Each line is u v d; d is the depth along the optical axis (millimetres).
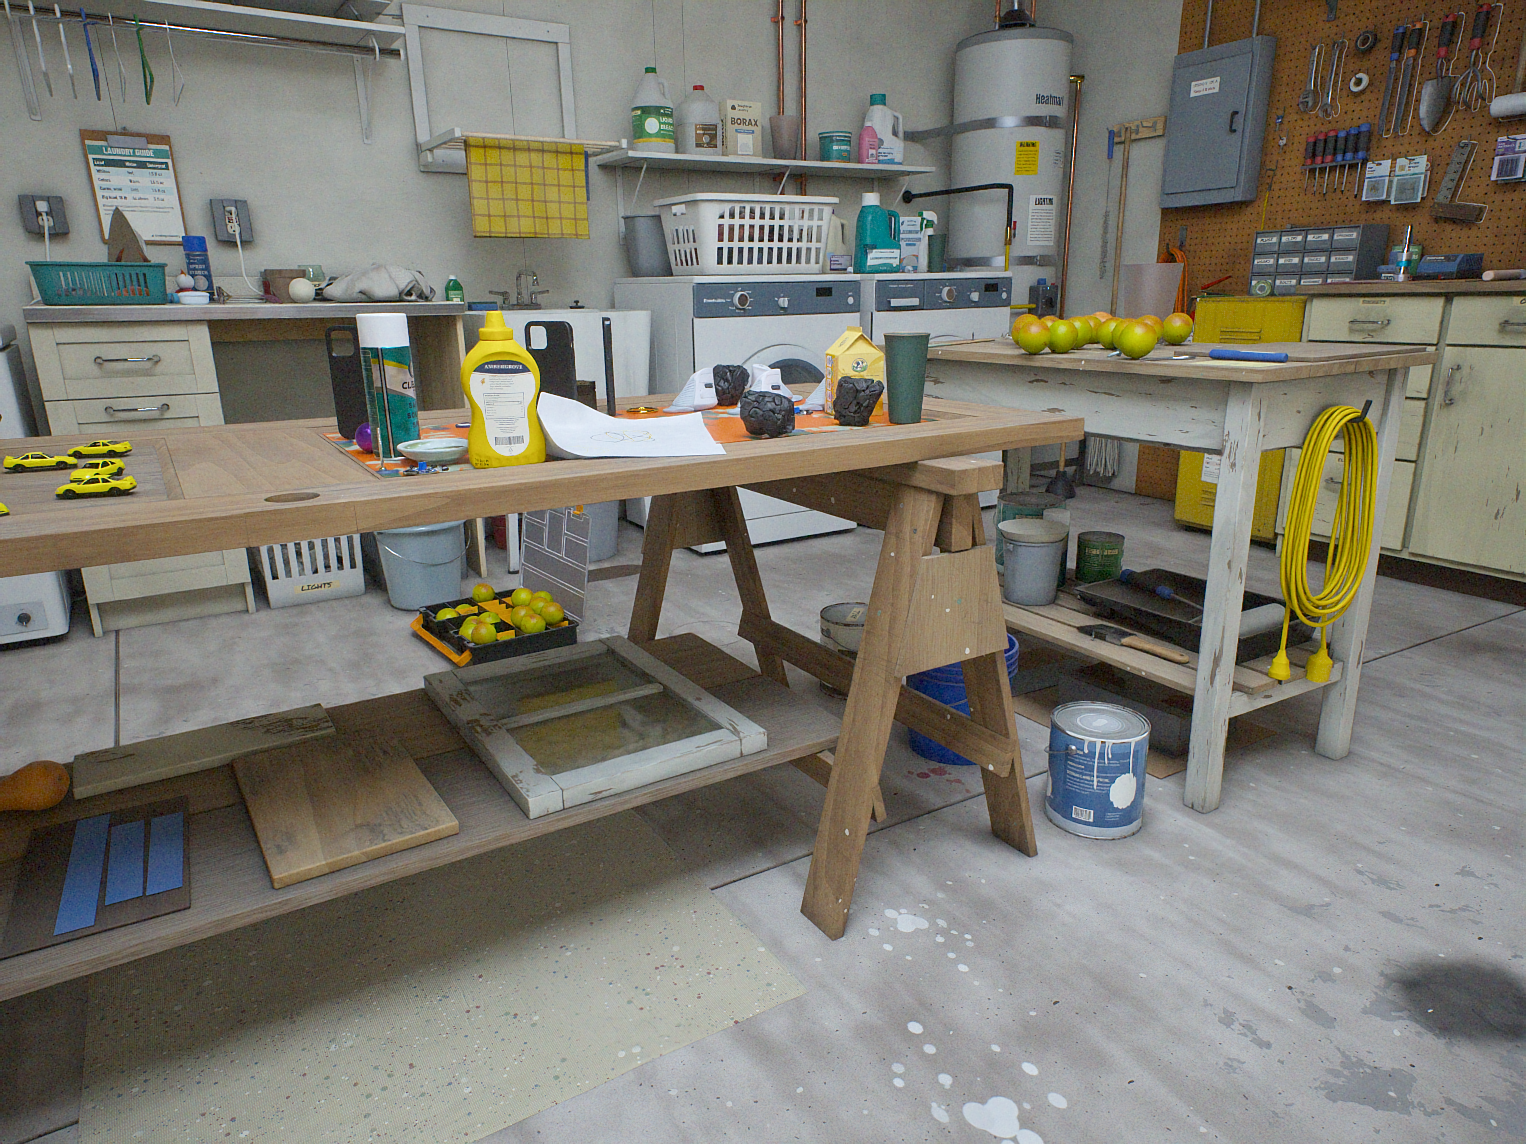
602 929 1551
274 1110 1233
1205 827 1815
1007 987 1414
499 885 1670
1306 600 1810
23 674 2640
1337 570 1867
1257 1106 1216
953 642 1492
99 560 953
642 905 1608
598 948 1508
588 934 1540
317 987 1441
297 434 1536
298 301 3025
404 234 3594
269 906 1199
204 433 1555
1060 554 2305
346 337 3524
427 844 1315
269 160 3340
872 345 1691
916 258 4346
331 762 1507
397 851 1296
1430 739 2149
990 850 1748
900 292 3797
